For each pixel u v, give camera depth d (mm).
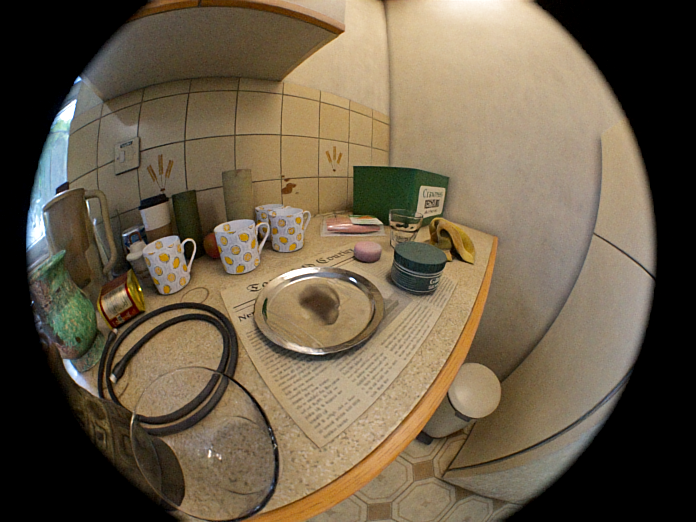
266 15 104
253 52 215
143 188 262
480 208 603
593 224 188
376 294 242
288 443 80
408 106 679
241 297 239
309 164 599
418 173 475
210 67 212
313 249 410
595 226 171
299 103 476
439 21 282
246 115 389
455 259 376
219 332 175
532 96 231
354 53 493
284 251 387
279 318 205
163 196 252
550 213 359
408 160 797
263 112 418
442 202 669
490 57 263
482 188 572
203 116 307
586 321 144
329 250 407
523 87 240
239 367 139
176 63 128
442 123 598
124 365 71
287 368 146
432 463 360
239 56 214
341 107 584
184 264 247
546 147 289
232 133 388
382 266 339
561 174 274
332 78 504
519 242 496
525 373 379
